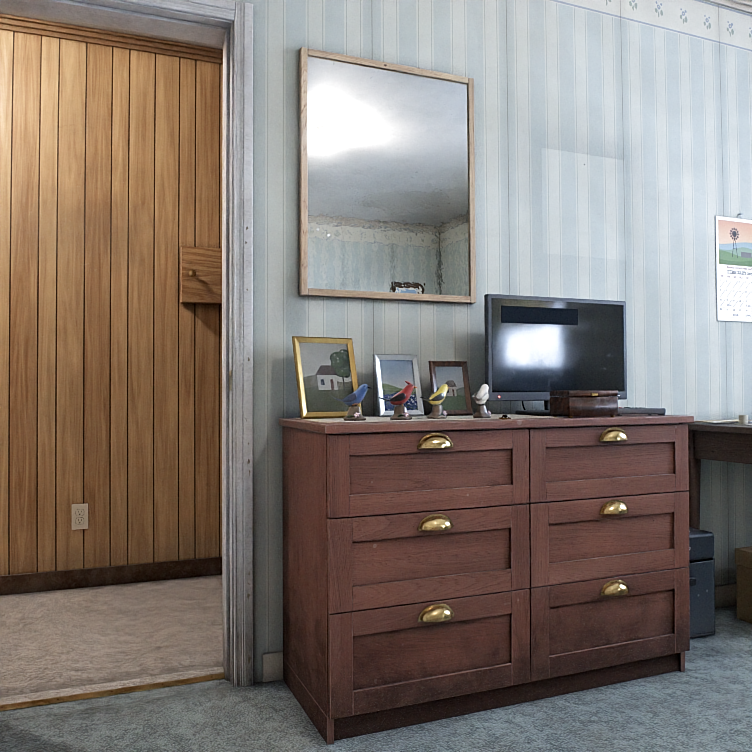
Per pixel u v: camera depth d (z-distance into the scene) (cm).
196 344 336.4
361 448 177.2
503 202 248.4
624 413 219.2
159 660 229.5
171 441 331.2
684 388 278.0
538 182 254.1
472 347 242.5
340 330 224.7
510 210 249.4
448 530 185.8
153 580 325.6
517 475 194.1
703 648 237.1
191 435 334.6
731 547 285.8
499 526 191.7
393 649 180.1
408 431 184.3
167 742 175.5
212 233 340.3
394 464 181.3
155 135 331.2
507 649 192.7
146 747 173.0
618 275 266.8
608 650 204.6
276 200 217.8
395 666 180.3
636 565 209.0
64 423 314.0
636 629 209.6
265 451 214.9
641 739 175.6
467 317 242.0
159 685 209.0
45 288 312.2
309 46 222.8
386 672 179.3
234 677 209.1
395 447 180.7
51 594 304.1
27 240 309.9
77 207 317.8
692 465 267.0
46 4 200.0
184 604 290.2
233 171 212.6
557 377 232.2
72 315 316.2
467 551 188.7
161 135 332.2
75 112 318.2
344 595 174.7
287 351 218.1
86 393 317.7
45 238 312.6
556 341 232.3
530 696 198.0
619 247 267.3
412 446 182.4
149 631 257.4
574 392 207.2
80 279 317.7
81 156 318.8
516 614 193.1
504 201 248.6
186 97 336.9
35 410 309.7
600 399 209.7
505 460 193.7
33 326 310.1
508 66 250.4
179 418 332.7
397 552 181.1
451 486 187.3
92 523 317.5
